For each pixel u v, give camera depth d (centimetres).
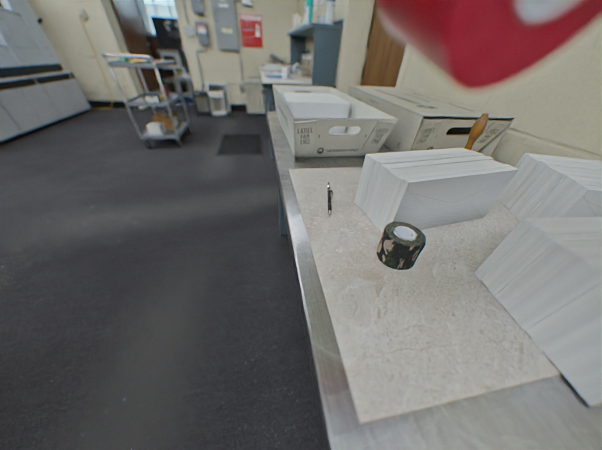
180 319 105.1
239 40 386.3
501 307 28.0
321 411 20.5
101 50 363.4
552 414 19.8
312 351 23.2
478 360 22.9
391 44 192.6
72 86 352.1
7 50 266.5
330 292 28.4
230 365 91.0
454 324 25.9
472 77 8.4
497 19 6.8
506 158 71.0
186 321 104.5
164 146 278.9
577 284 20.8
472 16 6.4
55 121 324.3
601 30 49.6
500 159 72.9
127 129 323.8
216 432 75.0
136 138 296.1
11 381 82.9
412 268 32.4
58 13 329.7
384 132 60.4
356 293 28.5
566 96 56.1
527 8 7.6
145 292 115.3
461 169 35.7
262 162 256.3
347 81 209.0
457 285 30.4
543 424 19.2
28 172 207.8
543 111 60.9
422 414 19.3
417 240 29.7
